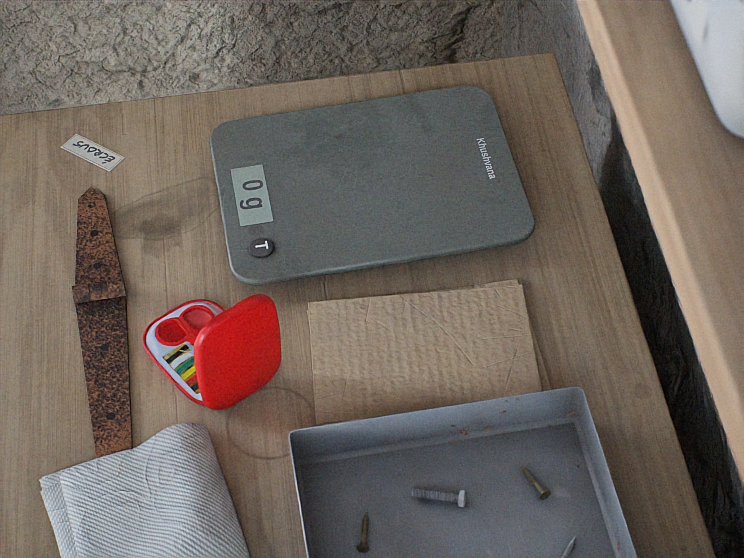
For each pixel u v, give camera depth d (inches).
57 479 39.82
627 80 20.95
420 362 41.80
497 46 71.24
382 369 41.69
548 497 38.96
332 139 46.97
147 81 69.74
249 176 46.03
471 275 44.11
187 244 45.30
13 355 42.77
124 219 46.05
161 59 69.04
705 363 18.49
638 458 39.79
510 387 41.14
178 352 42.40
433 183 45.58
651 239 48.56
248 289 44.06
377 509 38.91
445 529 38.45
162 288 44.20
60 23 66.81
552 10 59.69
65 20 66.73
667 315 47.57
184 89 70.31
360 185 45.64
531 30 64.68
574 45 57.39
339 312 43.06
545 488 39.14
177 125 48.68
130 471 39.62
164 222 45.92
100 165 47.56
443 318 42.79
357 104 47.97
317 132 47.20
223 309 43.40
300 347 42.60
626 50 21.35
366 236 44.28
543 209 45.72
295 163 46.34
